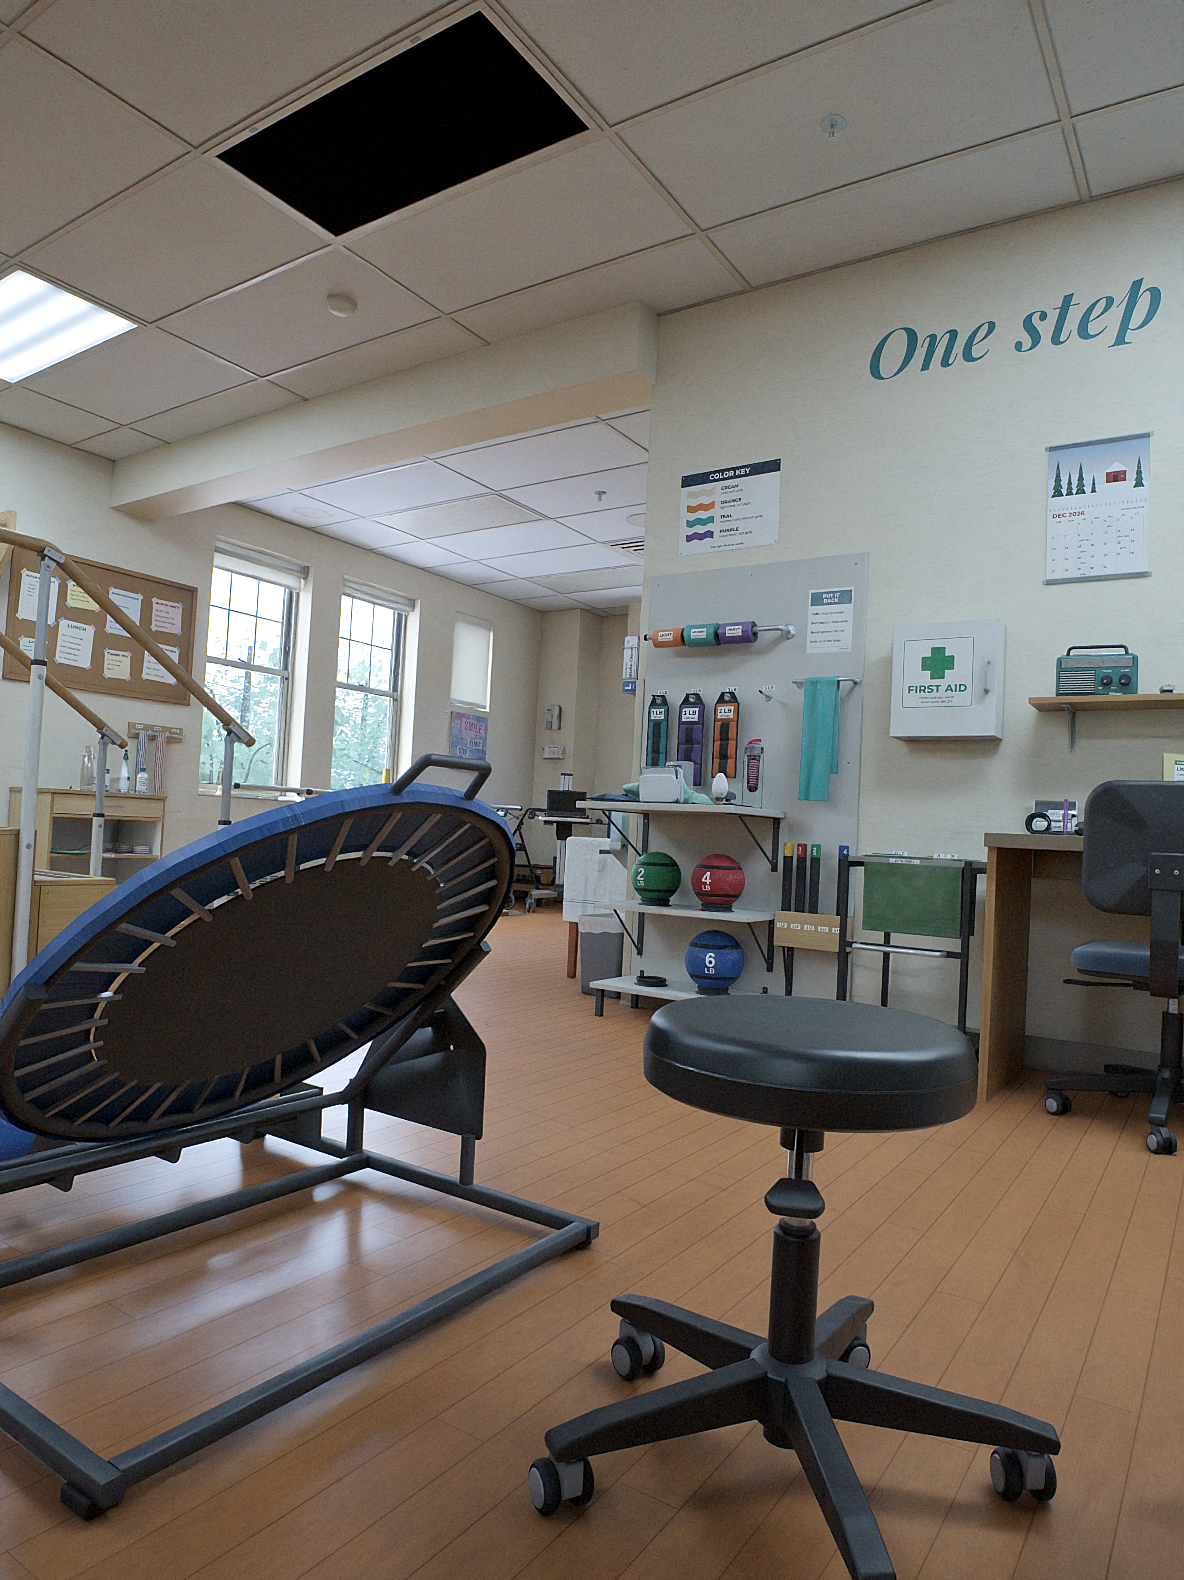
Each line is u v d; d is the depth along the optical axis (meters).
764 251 3.588
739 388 3.862
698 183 3.224
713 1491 1.014
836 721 3.491
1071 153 2.954
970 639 3.195
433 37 2.644
